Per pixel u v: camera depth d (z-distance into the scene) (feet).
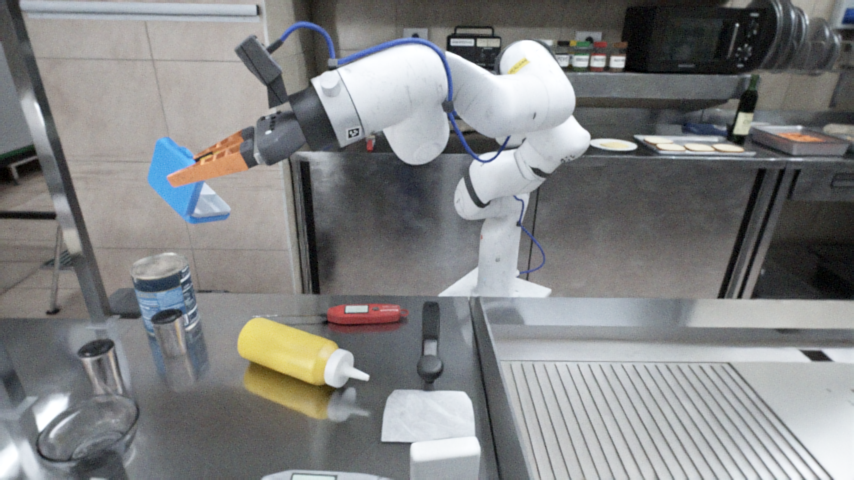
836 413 2.231
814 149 6.527
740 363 2.548
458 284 4.191
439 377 2.155
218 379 2.347
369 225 6.845
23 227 11.133
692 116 8.357
